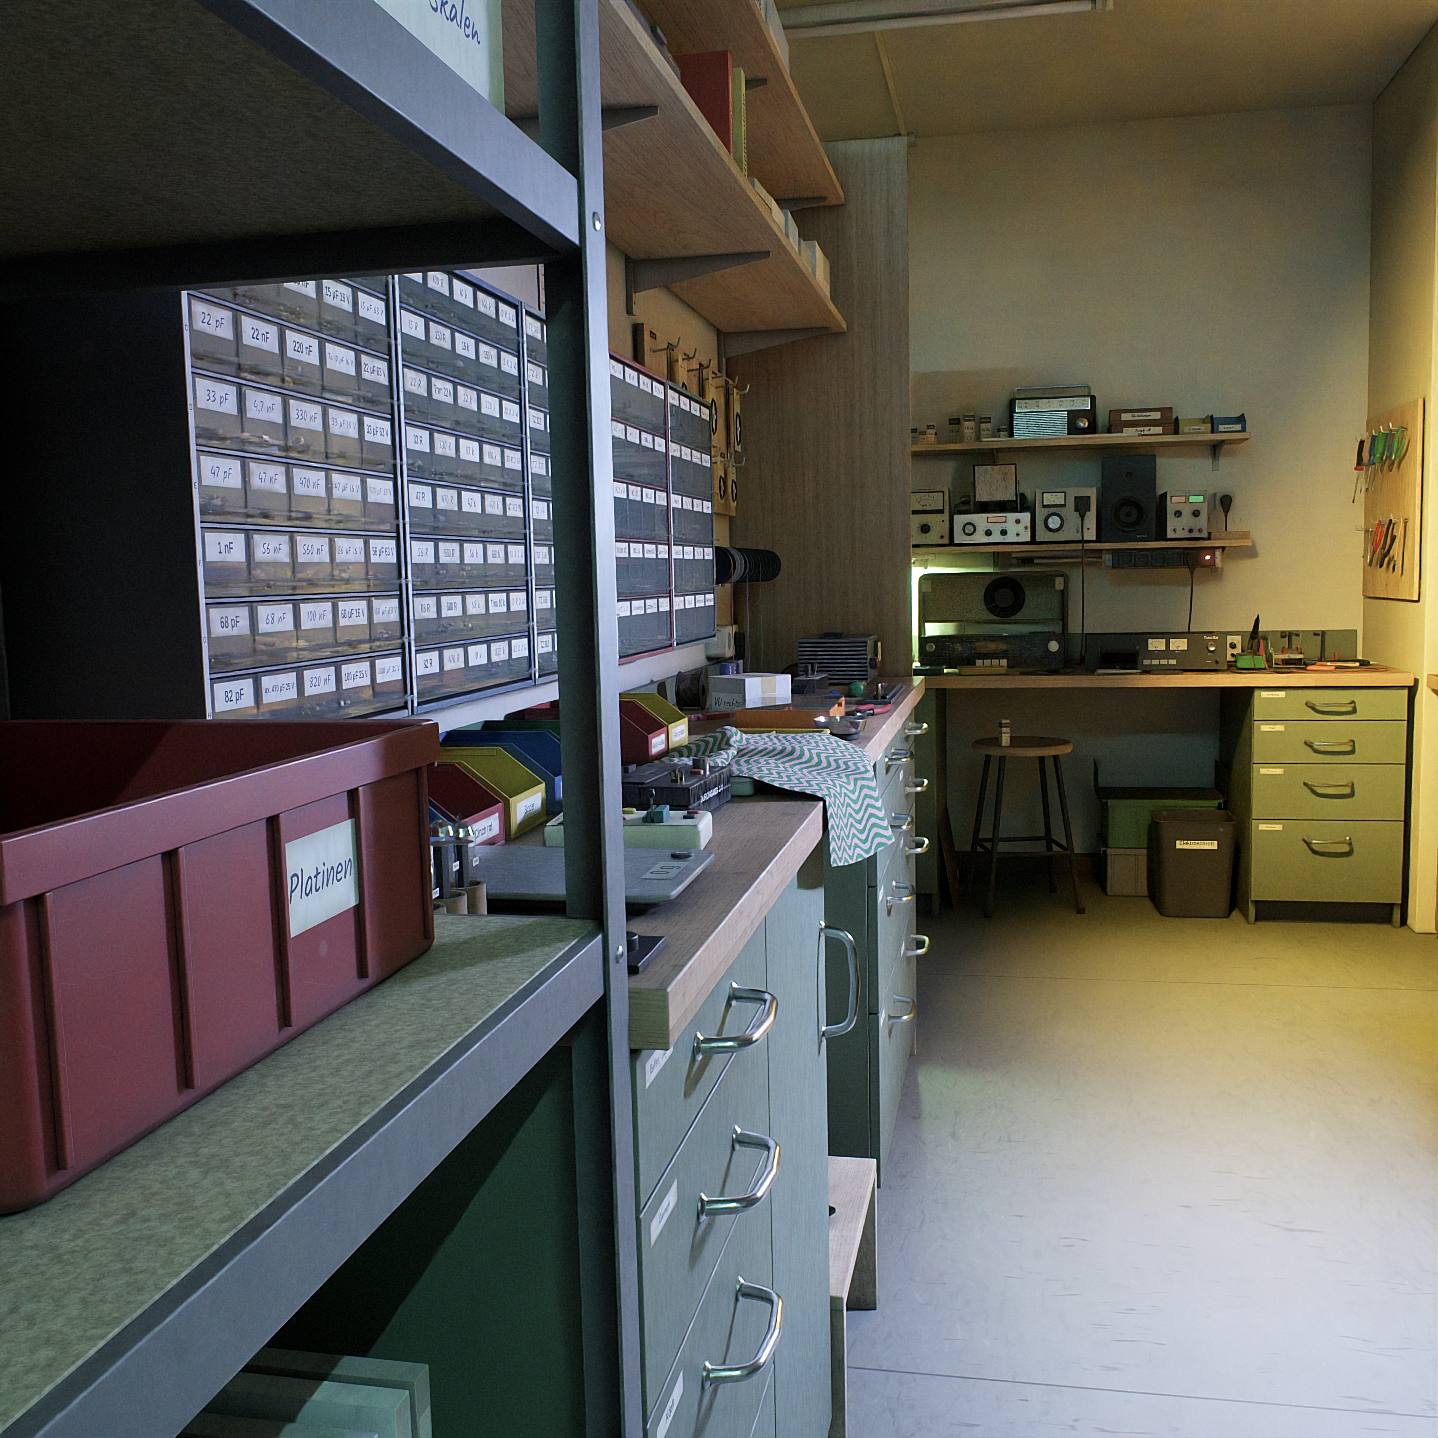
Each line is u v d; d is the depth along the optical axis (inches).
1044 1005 143.34
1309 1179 101.26
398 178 26.46
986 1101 117.86
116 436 34.05
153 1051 19.23
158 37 19.29
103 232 29.84
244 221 29.28
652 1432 34.53
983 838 190.68
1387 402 179.23
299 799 22.90
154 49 19.72
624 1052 31.26
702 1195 39.76
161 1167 18.25
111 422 34.04
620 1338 31.06
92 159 24.72
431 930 28.15
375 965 25.97
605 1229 32.22
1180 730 199.19
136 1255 15.84
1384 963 155.08
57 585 34.83
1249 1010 140.03
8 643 35.29
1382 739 167.12
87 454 34.26
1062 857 203.90
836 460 124.93
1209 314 192.37
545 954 28.27
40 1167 16.97
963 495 200.58
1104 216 193.72
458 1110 22.21
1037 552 194.80
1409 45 164.86
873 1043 93.18
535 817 53.84
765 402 125.64
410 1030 23.66
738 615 128.25
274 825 22.35
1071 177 194.03
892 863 103.02
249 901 21.68
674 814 49.59
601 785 29.74
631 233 85.97
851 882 92.21
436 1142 21.35
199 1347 15.08
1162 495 190.82
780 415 125.50
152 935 19.22
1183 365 193.77
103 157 24.63
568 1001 27.71
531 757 60.60
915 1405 74.98
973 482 193.19
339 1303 35.35
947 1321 83.37
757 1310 48.74
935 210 198.18
